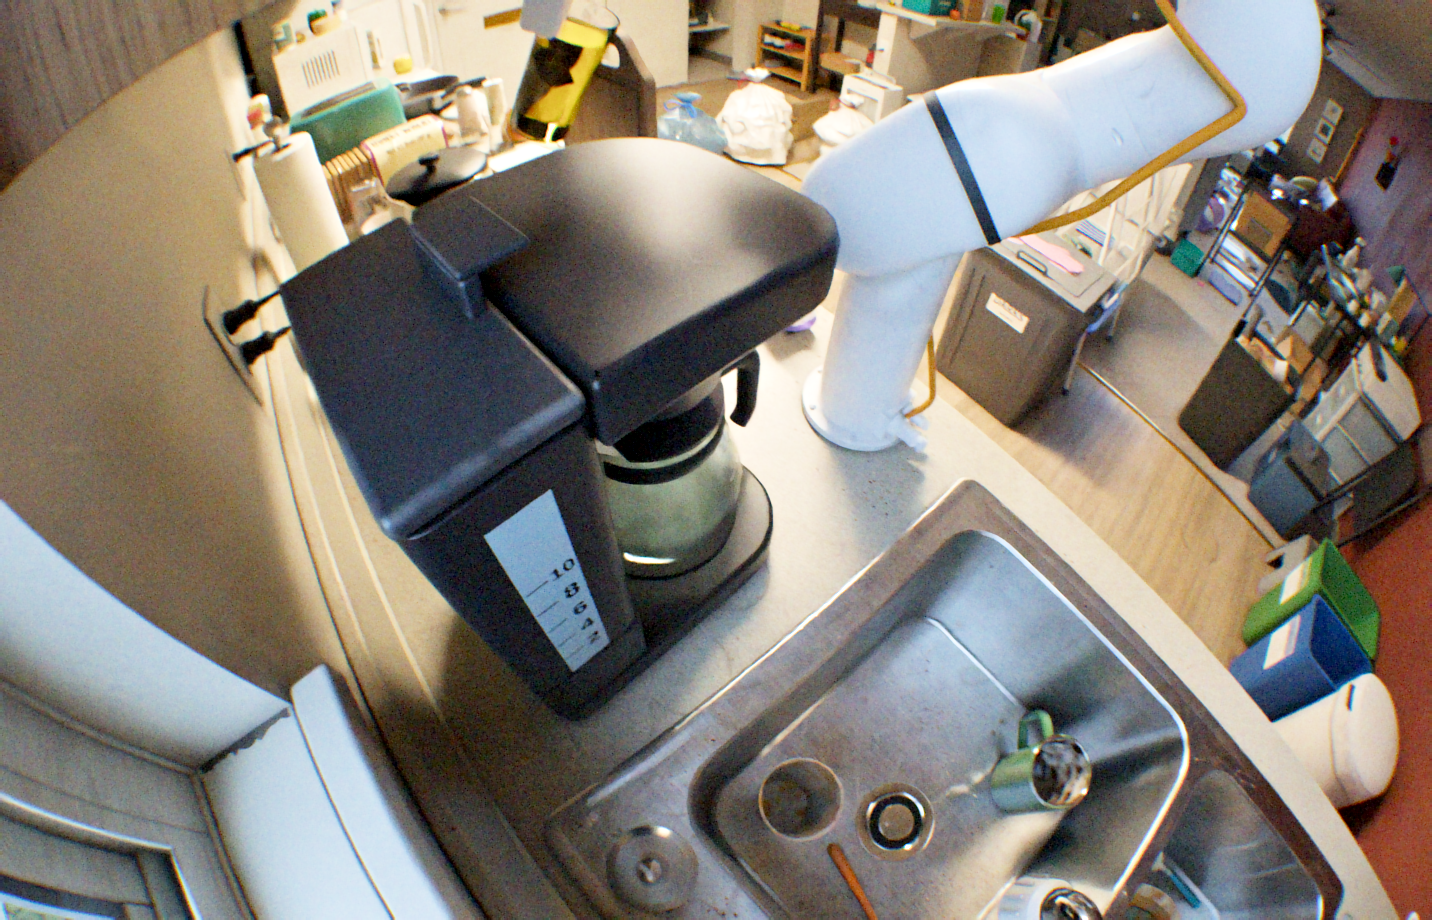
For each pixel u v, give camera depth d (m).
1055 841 0.477
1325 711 0.731
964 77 3.320
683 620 0.430
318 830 0.184
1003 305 1.587
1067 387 1.918
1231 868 0.367
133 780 0.133
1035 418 1.870
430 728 0.365
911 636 0.652
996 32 2.890
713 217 0.254
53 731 0.095
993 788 0.530
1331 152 3.561
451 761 0.358
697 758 0.404
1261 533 1.592
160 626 0.140
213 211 0.463
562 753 0.402
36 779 0.071
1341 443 1.790
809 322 0.660
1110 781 0.478
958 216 0.284
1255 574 1.490
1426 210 1.213
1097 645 0.469
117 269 0.187
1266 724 0.387
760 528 0.478
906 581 0.498
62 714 0.104
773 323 0.247
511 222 0.251
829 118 2.666
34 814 0.069
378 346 0.199
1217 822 0.381
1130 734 0.465
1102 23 5.435
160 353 0.231
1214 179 2.601
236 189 0.654
